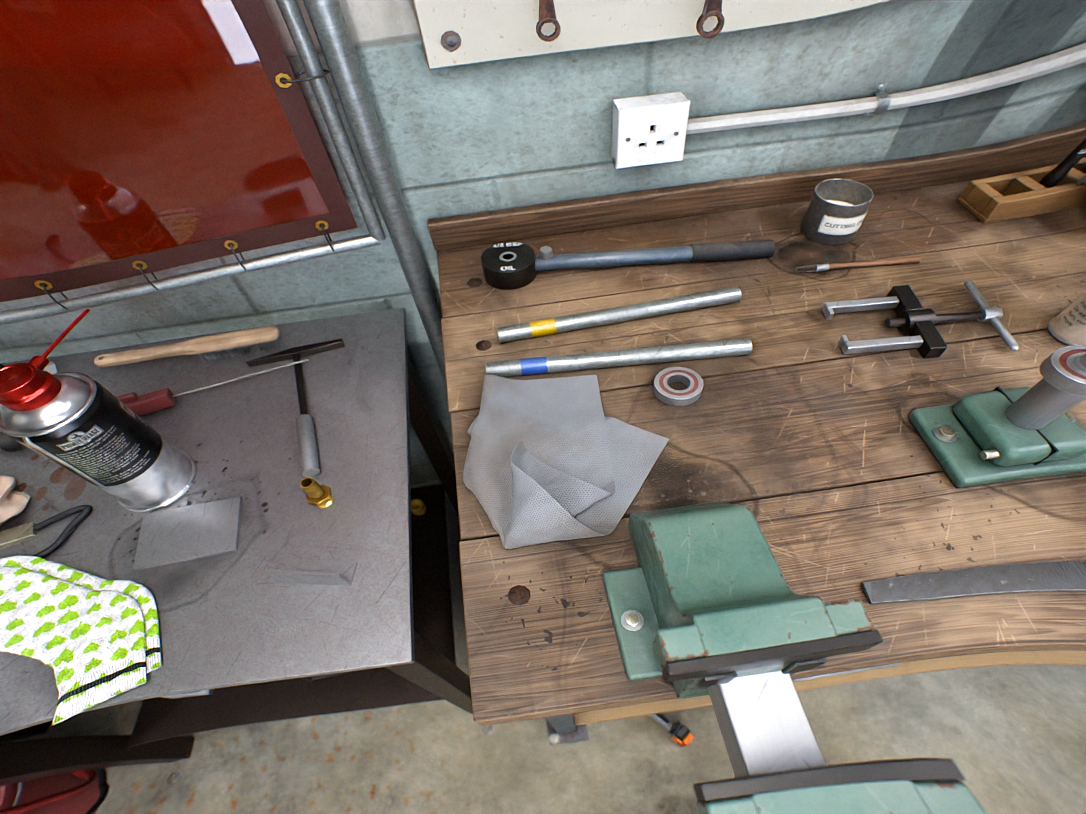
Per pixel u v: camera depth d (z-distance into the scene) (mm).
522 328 727
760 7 642
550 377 698
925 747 1163
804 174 841
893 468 587
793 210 869
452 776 1187
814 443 613
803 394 654
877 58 726
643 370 694
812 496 574
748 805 299
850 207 756
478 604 532
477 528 581
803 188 858
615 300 774
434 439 1191
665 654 350
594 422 637
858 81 747
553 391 681
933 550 530
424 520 1343
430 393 1202
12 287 711
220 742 1260
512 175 803
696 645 351
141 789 1226
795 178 841
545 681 487
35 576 674
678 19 640
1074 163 787
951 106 796
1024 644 478
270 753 1239
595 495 566
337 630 624
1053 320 681
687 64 702
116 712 1319
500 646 508
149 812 1203
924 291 741
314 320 941
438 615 1203
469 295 804
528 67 683
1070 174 808
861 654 480
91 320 923
